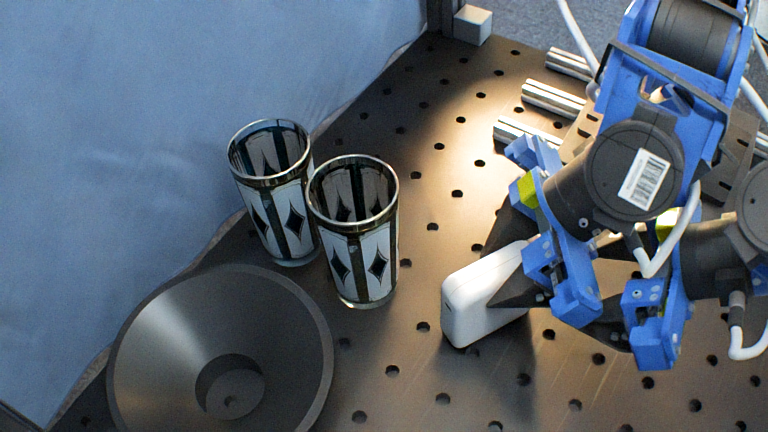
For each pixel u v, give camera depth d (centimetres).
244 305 50.8
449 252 59.7
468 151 67.8
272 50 58.8
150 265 56.9
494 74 75.7
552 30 225.2
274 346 49.6
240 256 61.1
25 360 46.0
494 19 231.2
